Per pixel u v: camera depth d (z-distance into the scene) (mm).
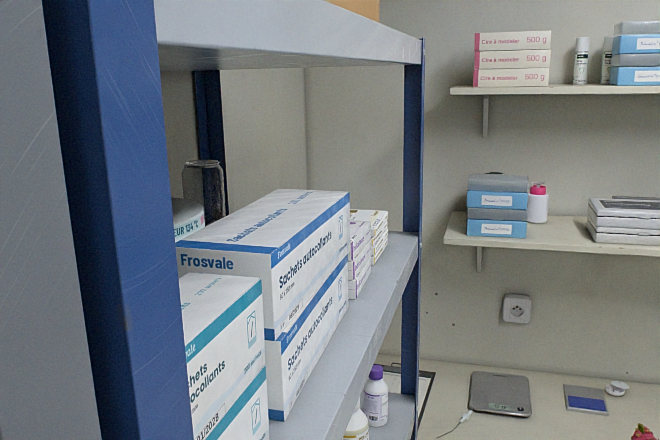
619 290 1691
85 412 185
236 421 417
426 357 1917
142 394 216
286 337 510
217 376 382
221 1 268
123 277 202
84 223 199
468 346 1866
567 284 1729
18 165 154
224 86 1267
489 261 1779
